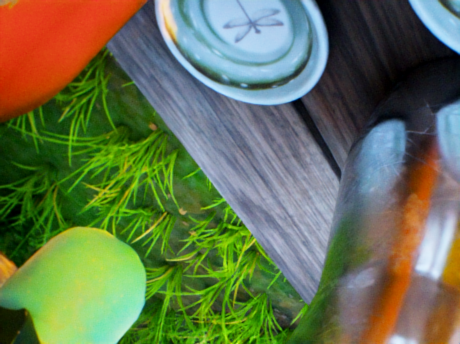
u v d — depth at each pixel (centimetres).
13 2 7.0
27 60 8.1
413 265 19.1
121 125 184.1
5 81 8.1
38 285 8.0
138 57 33.0
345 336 18.3
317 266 47.0
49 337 7.7
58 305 8.0
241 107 33.7
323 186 37.4
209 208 209.3
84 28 8.7
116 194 218.8
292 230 43.7
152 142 186.0
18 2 7.1
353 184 23.1
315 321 19.9
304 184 38.0
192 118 36.4
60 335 7.8
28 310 7.8
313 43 25.5
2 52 7.5
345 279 20.3
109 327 8.6
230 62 29.1
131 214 226.5
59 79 9.3
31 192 246.6
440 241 19.3
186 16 27.0
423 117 21.8
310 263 47.1
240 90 29.4
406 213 20.1
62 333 7.9
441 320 17.9
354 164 23.8
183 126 37.6
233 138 36.7
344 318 18.9
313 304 21.2
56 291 8.0
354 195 22.6
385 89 28.0
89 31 8.9
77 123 181.3
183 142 39.2
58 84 9.5
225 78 29.4
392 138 22.2
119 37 31.9
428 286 18.6
